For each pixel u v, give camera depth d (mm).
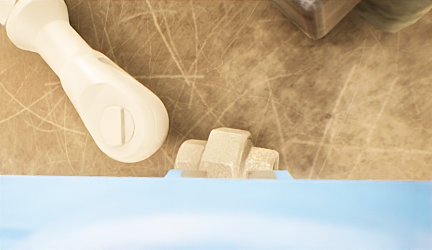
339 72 135
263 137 161
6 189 79
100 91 164
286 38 145
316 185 65
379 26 106
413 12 81
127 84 161
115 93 160
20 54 243
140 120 156
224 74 165
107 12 195
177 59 177
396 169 130
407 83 122
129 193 69
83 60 168
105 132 164
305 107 147
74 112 226
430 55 116
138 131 158
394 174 131
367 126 134
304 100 147
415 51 118
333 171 146
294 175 156
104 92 163
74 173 238
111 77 162
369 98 131
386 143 131
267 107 157
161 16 177
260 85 156
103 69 165
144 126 156
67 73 171
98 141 172
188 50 173
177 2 170
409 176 128
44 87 236
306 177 153
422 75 119
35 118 248
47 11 177
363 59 129
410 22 96
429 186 58
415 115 123
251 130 164
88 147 225
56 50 175
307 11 72
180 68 178
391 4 83
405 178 129
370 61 128
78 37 180
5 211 64
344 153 141
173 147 190
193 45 171
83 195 70
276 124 156
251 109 162
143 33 185
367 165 137
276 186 66
